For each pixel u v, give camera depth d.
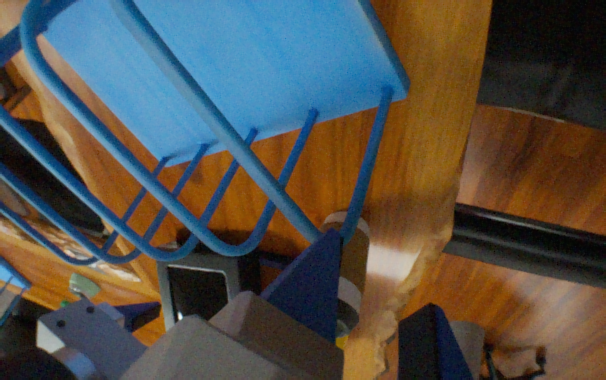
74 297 0.997
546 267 0.496
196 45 0.290
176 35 0.288
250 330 0.069
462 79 0.269
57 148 1.114
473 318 2.010
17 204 2.684
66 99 0.159
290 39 0.265
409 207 0.377
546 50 0.472
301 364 0.072
